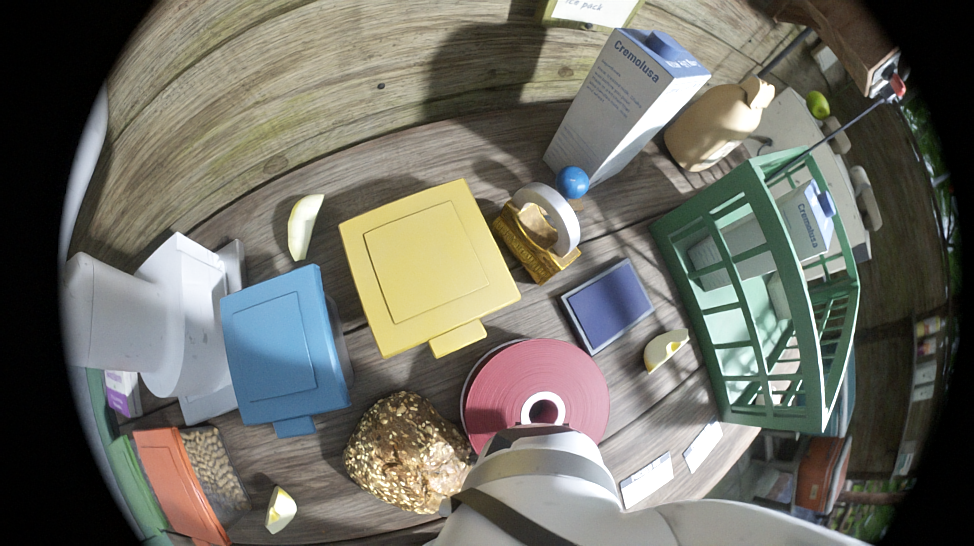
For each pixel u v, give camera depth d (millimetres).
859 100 357
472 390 213
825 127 322
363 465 181
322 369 167
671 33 278
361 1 138
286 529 158
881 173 405
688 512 55
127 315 59
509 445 116
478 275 206
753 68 377
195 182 177
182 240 137
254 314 160
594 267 306
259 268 226
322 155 300
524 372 225
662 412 284
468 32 224
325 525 176
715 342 317
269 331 161
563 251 226
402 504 181
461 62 262
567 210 201
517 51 272
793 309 175
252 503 154
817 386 151
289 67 159
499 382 219
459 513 79
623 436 268
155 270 114
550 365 230
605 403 232
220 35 72
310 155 288
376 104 266
